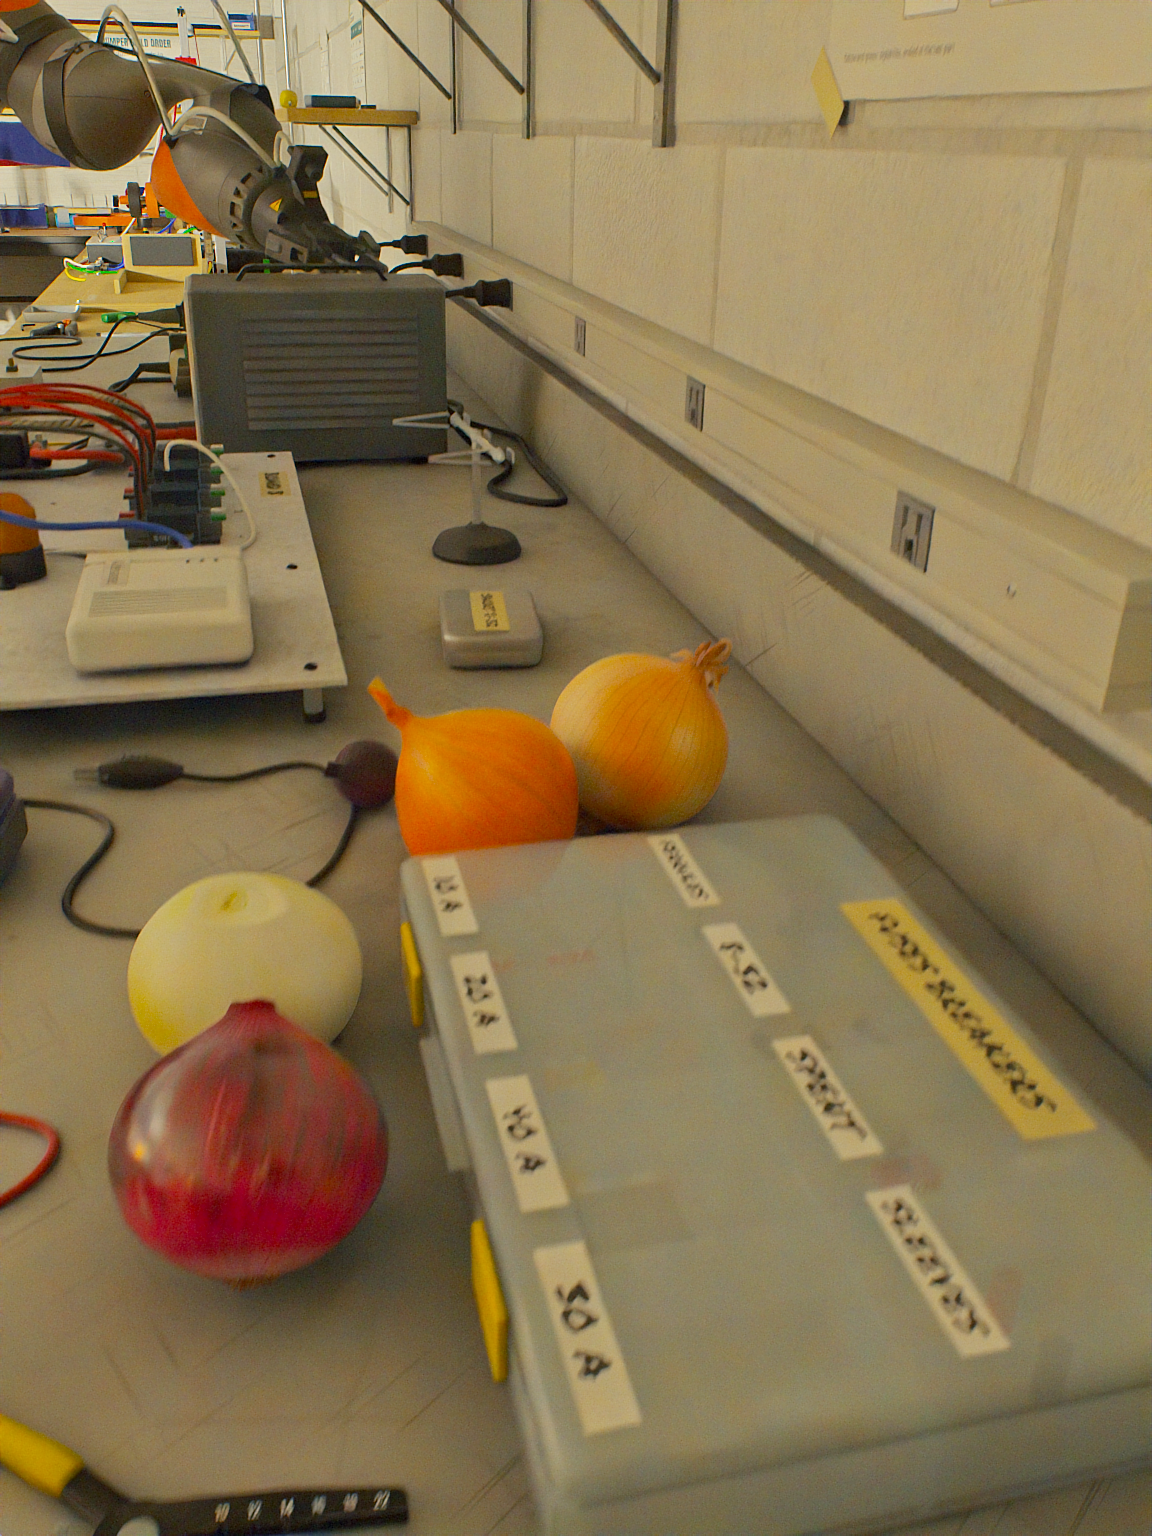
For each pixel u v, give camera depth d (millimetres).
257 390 1238
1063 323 525
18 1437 329
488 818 541
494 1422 345
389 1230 404
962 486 564
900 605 677
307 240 1453
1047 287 537
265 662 741
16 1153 431
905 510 592
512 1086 396
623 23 1041
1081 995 509
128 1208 356
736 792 677
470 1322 374
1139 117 473
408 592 954
